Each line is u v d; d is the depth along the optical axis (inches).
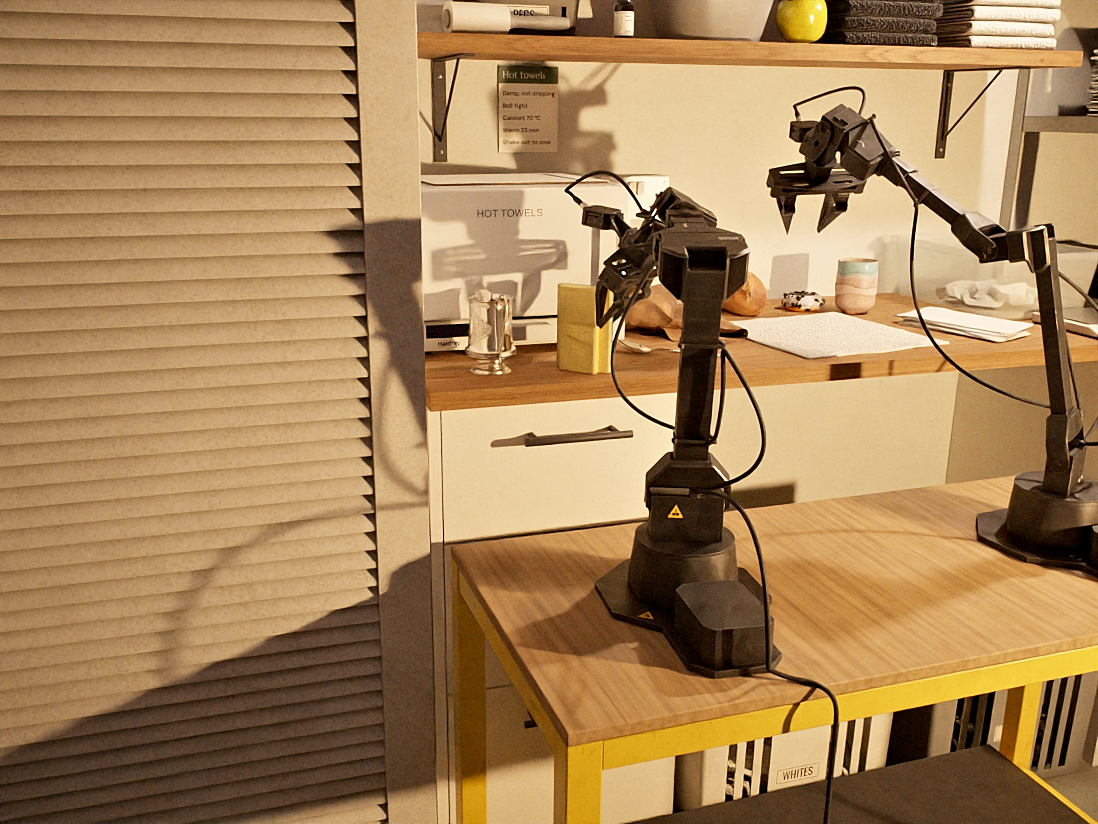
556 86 77.52
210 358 48.86
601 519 64.45
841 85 84.60
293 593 53.24
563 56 69.40
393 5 46.87
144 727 53.12
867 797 64.66
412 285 50.61
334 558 53.65
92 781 52.80
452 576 57.37
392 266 50.07
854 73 84.65
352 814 58.02
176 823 54.79
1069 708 84.18
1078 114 92.19
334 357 50.55
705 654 44.30
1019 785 65.93
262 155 47.11
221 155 46.60
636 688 43.25
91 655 50.98
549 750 68.00
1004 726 74.90
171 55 44.96
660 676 44.18
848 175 65.26
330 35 46.63
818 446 93.56
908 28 75.44
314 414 51.05
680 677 44.11
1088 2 89.38
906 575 53.98
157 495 50.18
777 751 73.23
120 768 53.29
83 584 50.24
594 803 41.42
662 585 49.04
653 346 69.92
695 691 43.06
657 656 45.79
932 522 60.97
